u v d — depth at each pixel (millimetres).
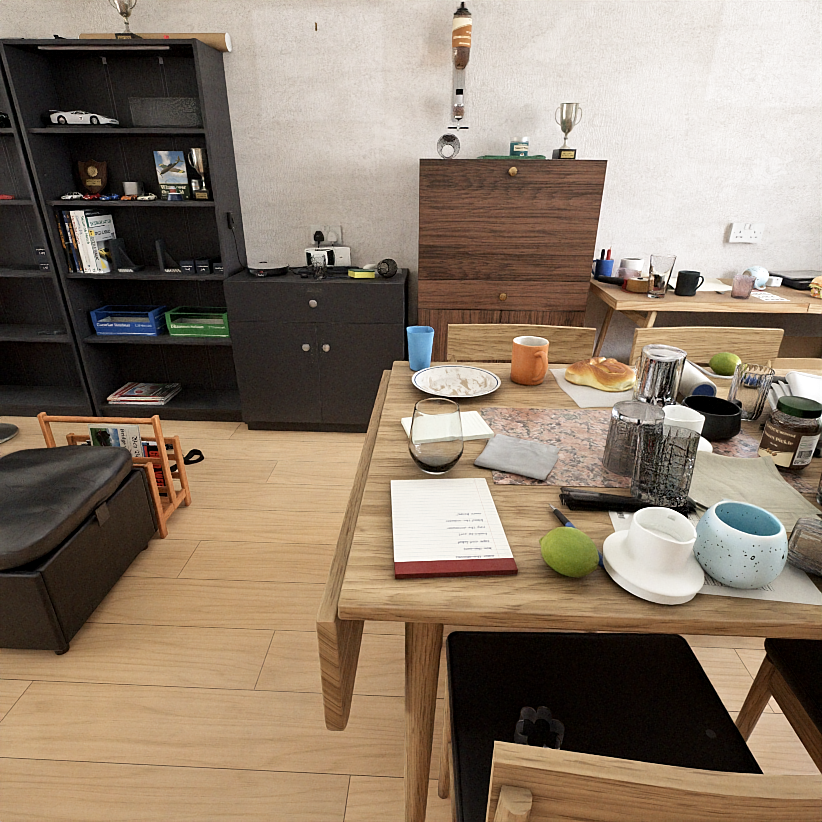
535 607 586
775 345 1495
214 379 2916
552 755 390
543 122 2348
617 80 2271
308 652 1428
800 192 2419
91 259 2449
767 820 375
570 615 579
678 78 2258
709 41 2200
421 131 2384
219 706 1282
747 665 1399
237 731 1224
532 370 1183
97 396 2717
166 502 1965
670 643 902
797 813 371
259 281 2299
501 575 631
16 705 1280
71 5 2245
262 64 2304
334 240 2545
